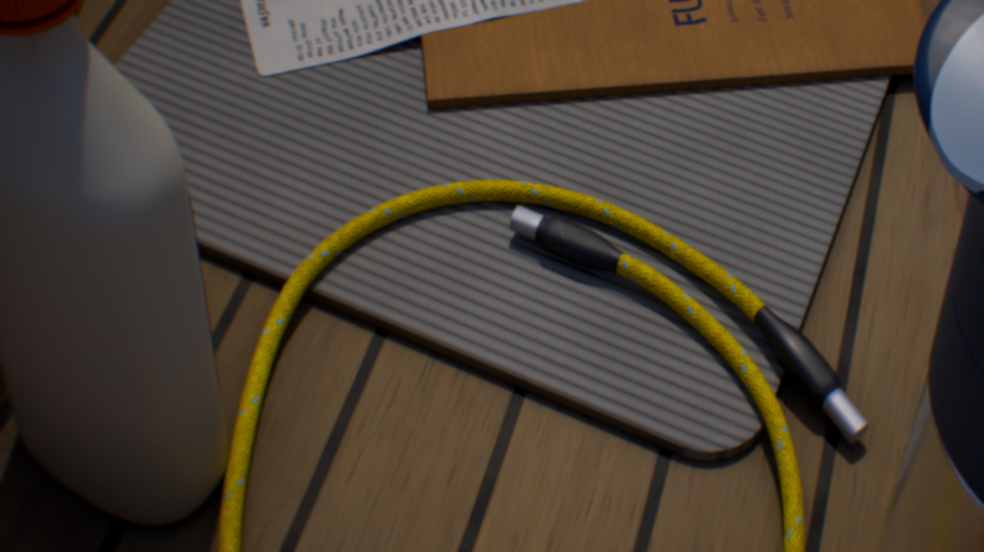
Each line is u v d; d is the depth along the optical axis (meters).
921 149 0.598
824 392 0.503
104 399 0.431
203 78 0.590
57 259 0.401
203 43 0.603
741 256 0.549
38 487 0.474
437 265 0.537
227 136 0.570
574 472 0.491
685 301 0.524
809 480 0.495
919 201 0.580
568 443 0.498
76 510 0.469
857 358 0.529
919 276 0.555
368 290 0.527
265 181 0.557
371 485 0.482
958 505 0.289
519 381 0.508
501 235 0.548
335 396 0.503
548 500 0.483
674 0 0.632
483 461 0.491
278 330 0.510
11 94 0.388
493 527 0.475
